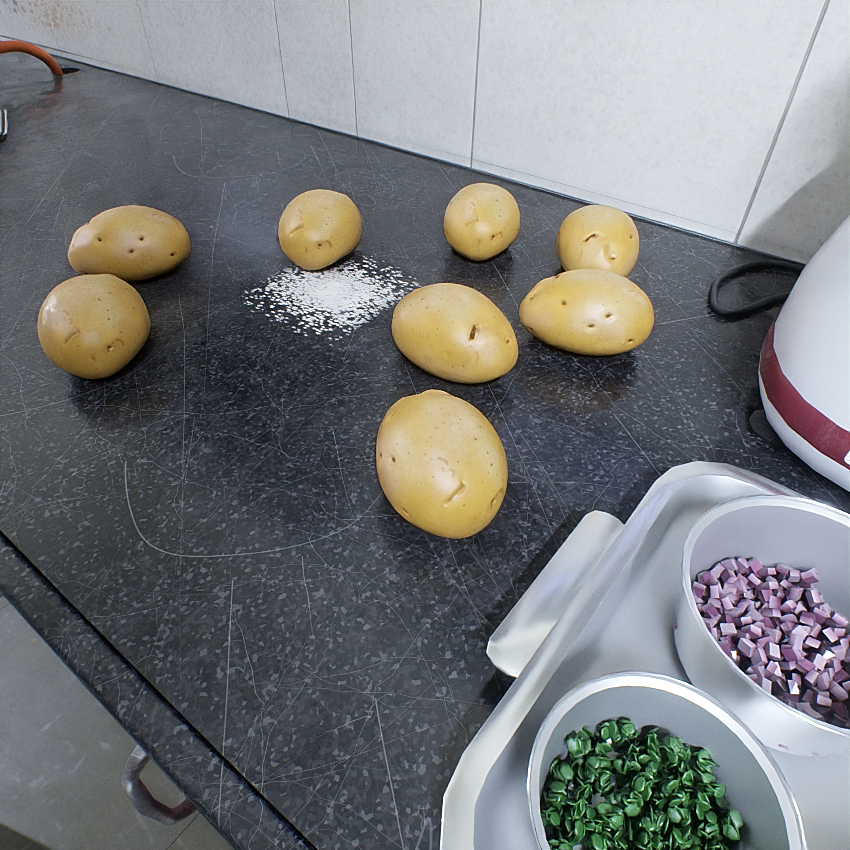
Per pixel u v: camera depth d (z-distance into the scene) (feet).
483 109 2.073
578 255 1.539
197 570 0.957
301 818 0.709
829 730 0.624
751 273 1.702
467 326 1.204
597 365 1.370
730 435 1.208
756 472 1.134
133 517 1.031
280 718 0.793
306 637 0.877
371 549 0.993
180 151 2.343
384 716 0.797
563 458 1.153
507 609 0.916
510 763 0.729
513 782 0.732
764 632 0.831
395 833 0.700
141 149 2.355
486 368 1.220
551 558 0.904
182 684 0.823
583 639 0.826
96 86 3.027
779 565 0.902
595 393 1.297
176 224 1.578
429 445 0.932
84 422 1.203
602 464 1.143
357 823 0.706
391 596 0.929
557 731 0.679
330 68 2.365
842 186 1.572
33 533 1.002
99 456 1.135
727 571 0.890
